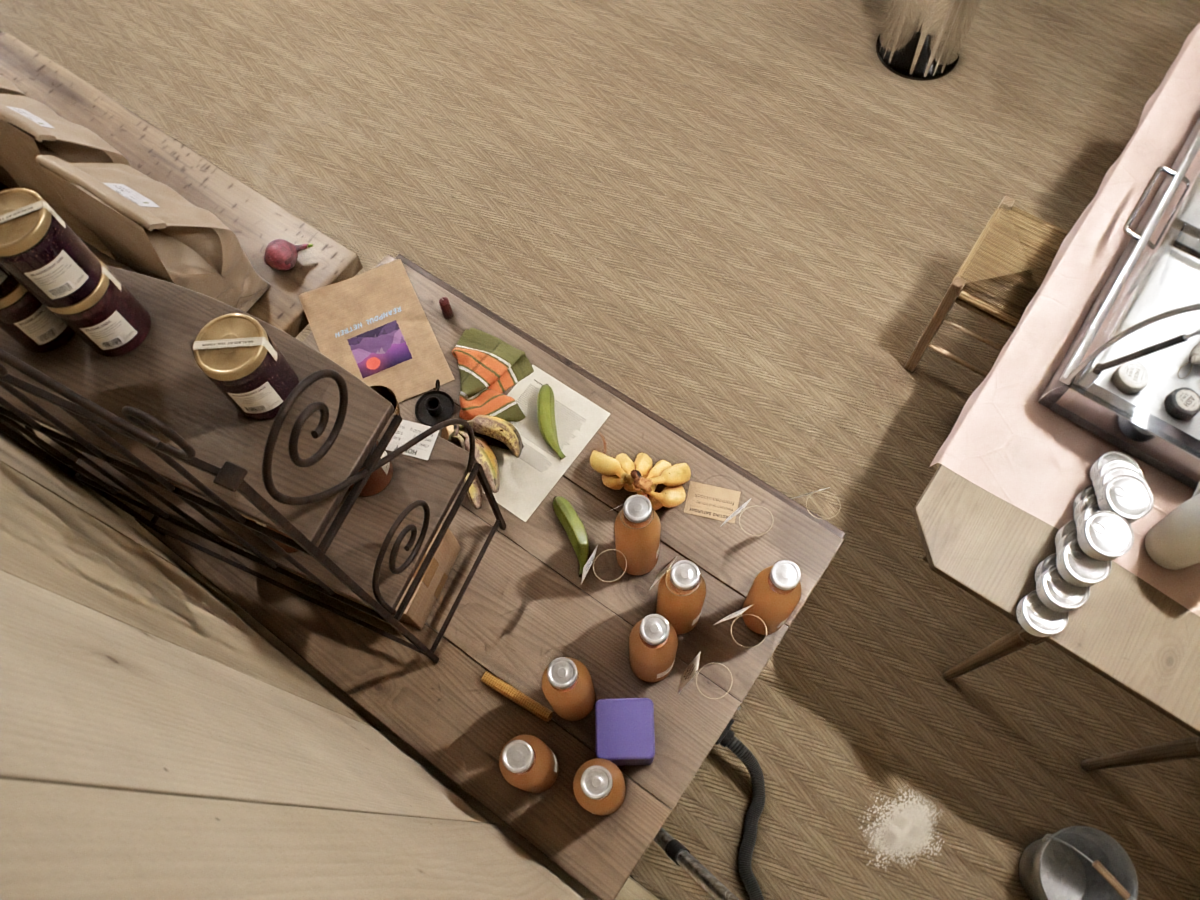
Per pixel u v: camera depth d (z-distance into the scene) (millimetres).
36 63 2383
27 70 2373
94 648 665
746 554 1771
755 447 2689
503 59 3377
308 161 3201
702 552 1775
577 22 3446
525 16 3468
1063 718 2342
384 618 1357
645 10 3462
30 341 1141
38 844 327
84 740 464
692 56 3354
